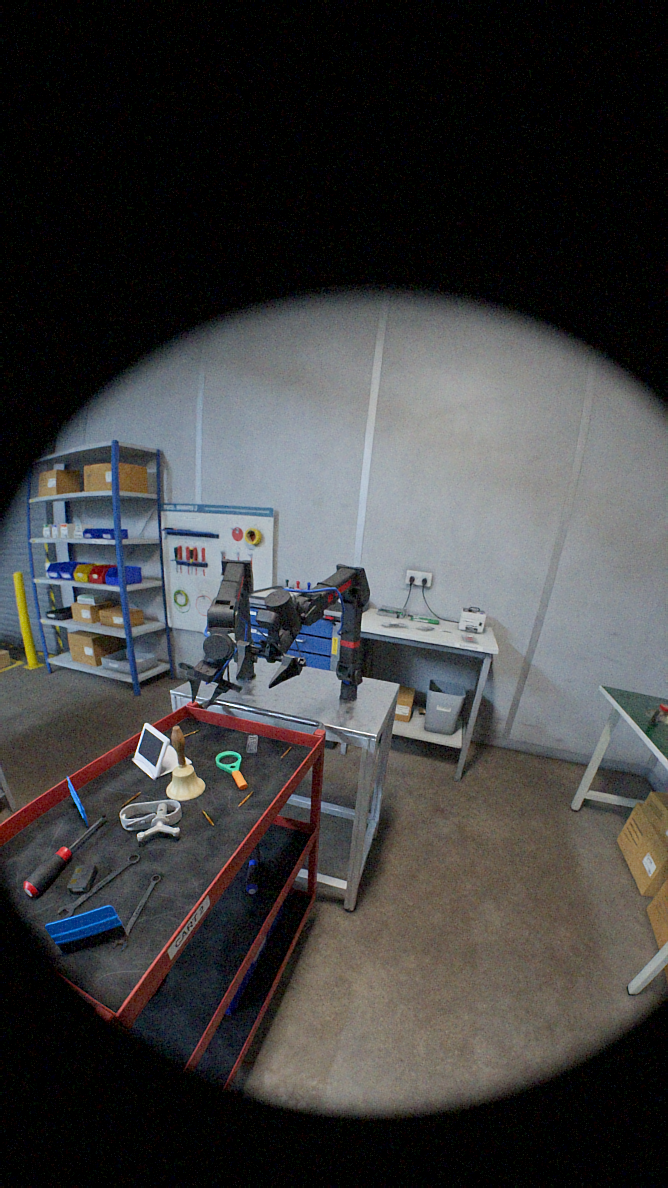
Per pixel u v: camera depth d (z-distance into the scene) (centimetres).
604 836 196.9
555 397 186.4
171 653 318.6
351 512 239.6
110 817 67.2
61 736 221.0
